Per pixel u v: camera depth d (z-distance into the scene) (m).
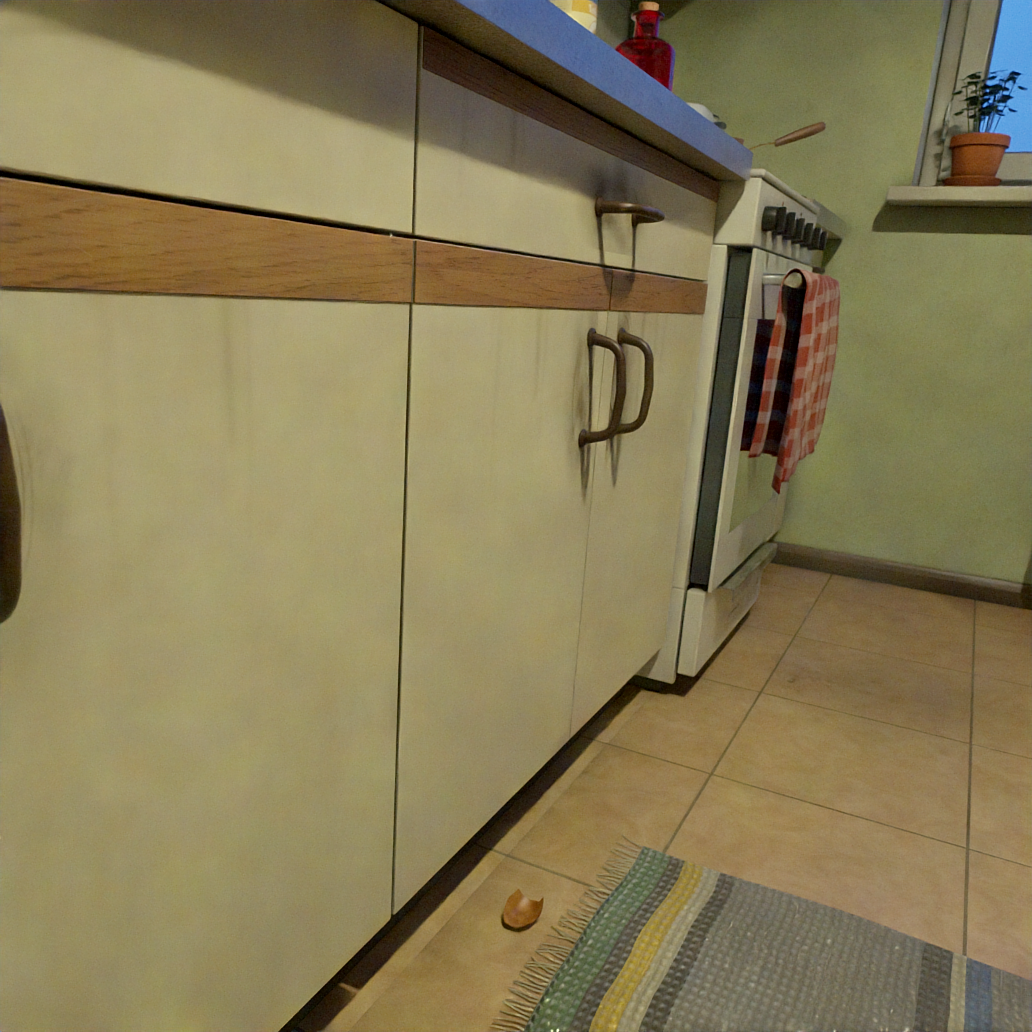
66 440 0.422
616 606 1.218
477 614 0.843
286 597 0.587
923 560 2.219
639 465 1.195
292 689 0.611
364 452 0.635
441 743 0.825
